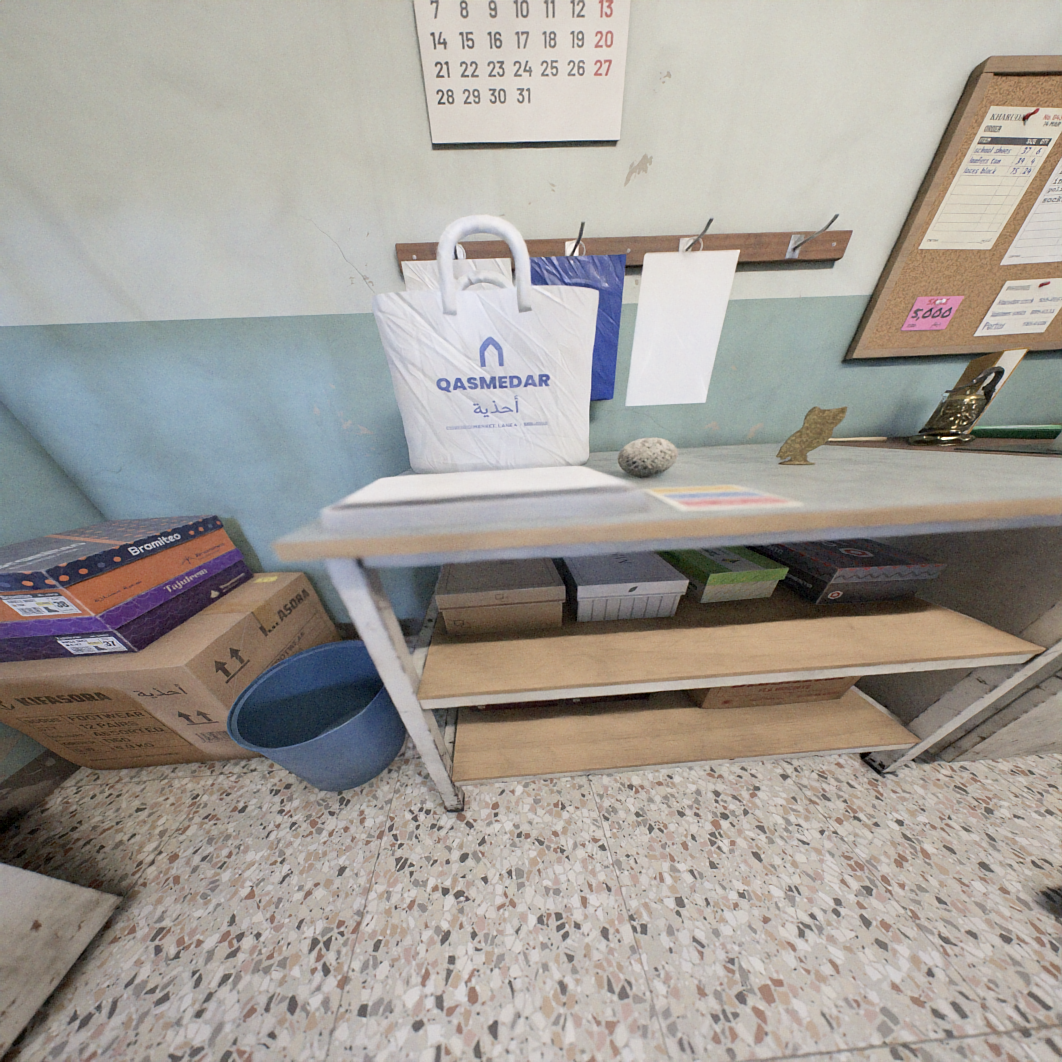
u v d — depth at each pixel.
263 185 0.512
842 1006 0.384
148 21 0.425
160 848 0.565
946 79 0.494
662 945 0.435
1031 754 0.579
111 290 0.570
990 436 0.683
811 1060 0.353
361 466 0.773
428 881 0.507
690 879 0.496
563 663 0.427
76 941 0.410
